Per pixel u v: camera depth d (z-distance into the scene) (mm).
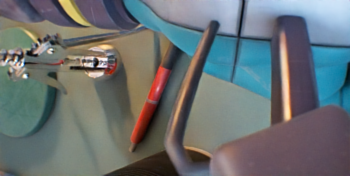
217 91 248
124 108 291
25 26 356
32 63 211
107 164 304
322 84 115
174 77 265
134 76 284
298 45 64
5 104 344
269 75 122
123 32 253
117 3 114
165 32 96
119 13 121
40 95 321
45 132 346
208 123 253
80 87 316
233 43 85
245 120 238
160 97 272
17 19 138
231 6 75
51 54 219
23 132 341
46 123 344
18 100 333
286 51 63
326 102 120
